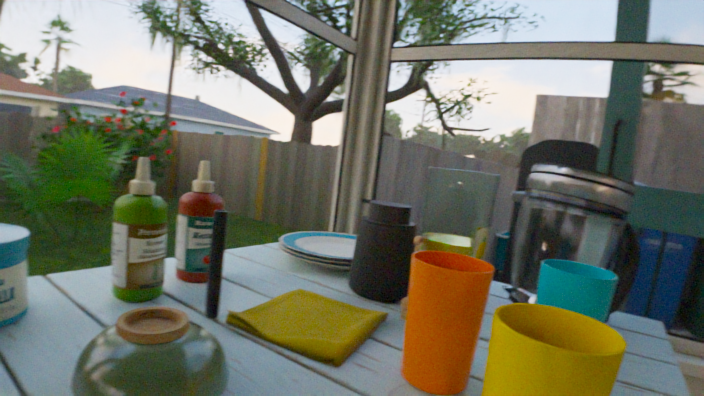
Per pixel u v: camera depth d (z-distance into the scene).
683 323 2.876
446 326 0.328
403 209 0.559
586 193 0.502
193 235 0.530
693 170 2.985
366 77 1.141
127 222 0.433
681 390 0.371
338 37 1.043
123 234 0.435
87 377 0.252
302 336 0.414
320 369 0.361
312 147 5.213
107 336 0.278
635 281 2.795
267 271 0.639
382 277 0.550
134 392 0.247
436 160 1.824
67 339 0.342
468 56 1.016
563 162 1.757
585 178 0.504
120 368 0.253
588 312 0.355
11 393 0.250
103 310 0.415
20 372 0.277
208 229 0.537
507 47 0.960
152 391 0.251
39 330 0.347
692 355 0.754
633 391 0.368
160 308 0.317
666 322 2.687
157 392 0.252
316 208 5.207
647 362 0.439
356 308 0.506
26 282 0.371
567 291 0.361
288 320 0.450
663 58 0.775
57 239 3.392
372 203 0.570
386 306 0.548
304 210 5.325
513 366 0.203
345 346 0.387
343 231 1.204
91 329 0.369
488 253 2.990
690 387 0.735
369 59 1.133
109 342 0.271
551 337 0.251
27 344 0.319
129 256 0.438
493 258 3.105
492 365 0.220
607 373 0.186
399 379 0.359
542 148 1.805
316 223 5.218
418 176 1.687
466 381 0.348
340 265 0.656
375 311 0.499
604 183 0.497
